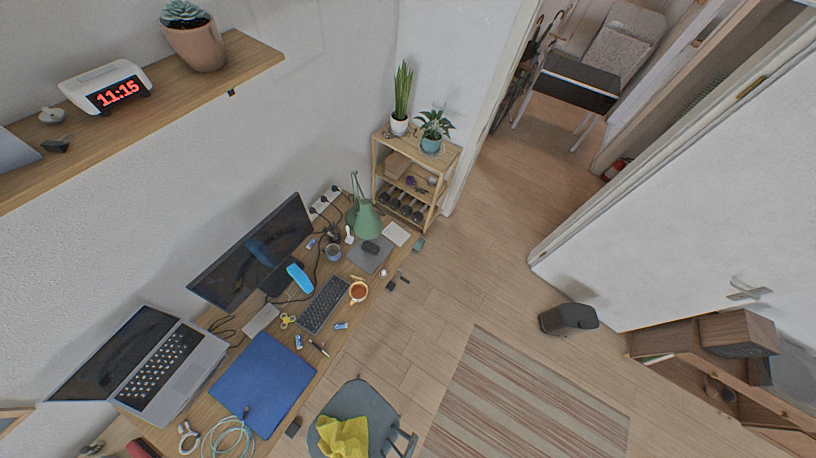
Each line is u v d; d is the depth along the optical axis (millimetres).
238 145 1086
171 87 693
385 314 2158
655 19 3367
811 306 1511
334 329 1377
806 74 922
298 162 1450
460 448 1785
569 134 3582
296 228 1368
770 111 1022
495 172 3077
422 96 1860
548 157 3309
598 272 2022
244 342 1300
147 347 1081
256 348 1250
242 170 1164
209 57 702
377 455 1375
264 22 932
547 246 2241
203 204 1085
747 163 1150
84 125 602
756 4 1847
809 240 1179
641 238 1649
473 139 1875
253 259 1203
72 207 742
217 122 967
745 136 1104
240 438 1116
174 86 696
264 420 1125
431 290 2301
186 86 702
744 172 1173
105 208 808
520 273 2481
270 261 1311
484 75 1546
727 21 2089
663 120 2622
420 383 1948
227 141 1037
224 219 1214
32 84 582
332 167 1761
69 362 945
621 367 2172
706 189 1295
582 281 2182
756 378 1596
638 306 1986
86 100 578
